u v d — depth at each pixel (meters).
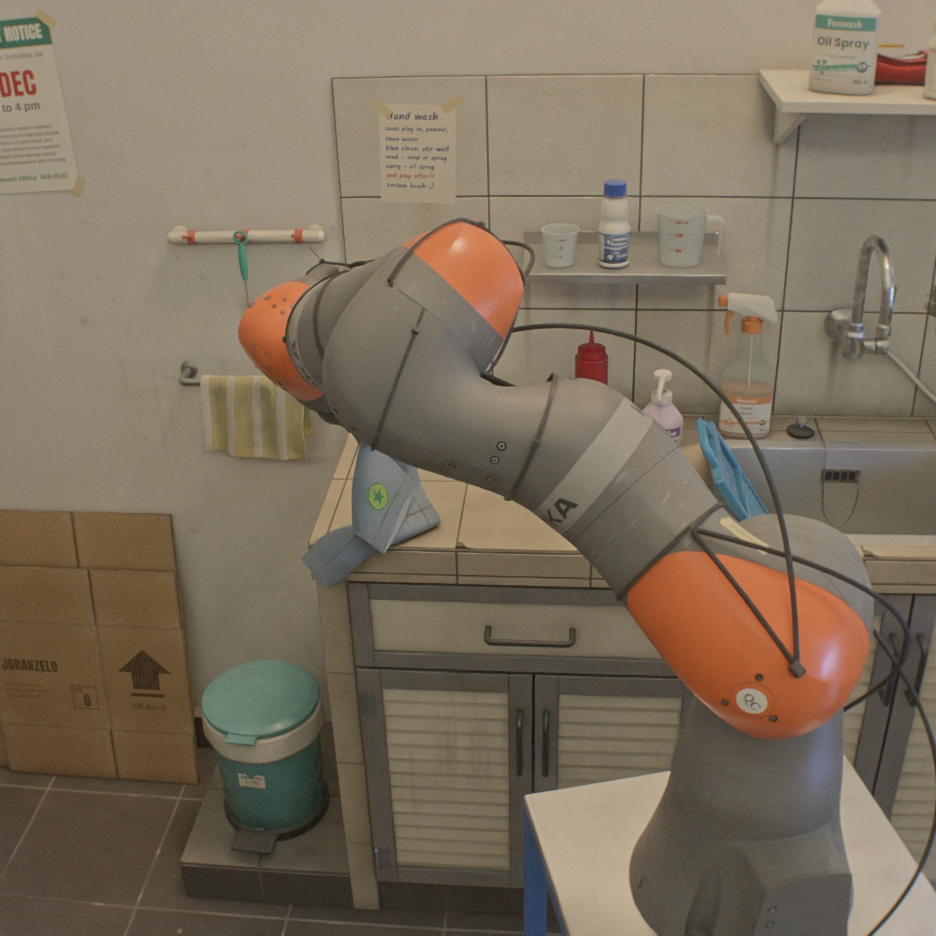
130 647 2.429
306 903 2.222
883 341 1.904
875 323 1.996
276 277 2.075
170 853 2.352
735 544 0.998
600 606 1.802
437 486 1.925
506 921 2.179
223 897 2.239
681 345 2.053
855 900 1.220
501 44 1.845
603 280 1.853
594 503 1.026
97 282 2.113
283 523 2.325
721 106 1.849
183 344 2.157
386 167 1.951
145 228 2.054
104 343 2.171
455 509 1.859
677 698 1.874
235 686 2.206
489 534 1.791
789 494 2.033
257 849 2.175
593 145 1.900
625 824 1.336
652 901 1.203
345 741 2.006
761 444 2.008
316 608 2.418
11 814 2.454
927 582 1.711
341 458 2.020
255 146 1.964
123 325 2.150
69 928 2.185
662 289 2.007
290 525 2.325
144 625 2.408
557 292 2.029
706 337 2.041
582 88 1.858
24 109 1.967
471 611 1.830
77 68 1.926
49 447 2.294
